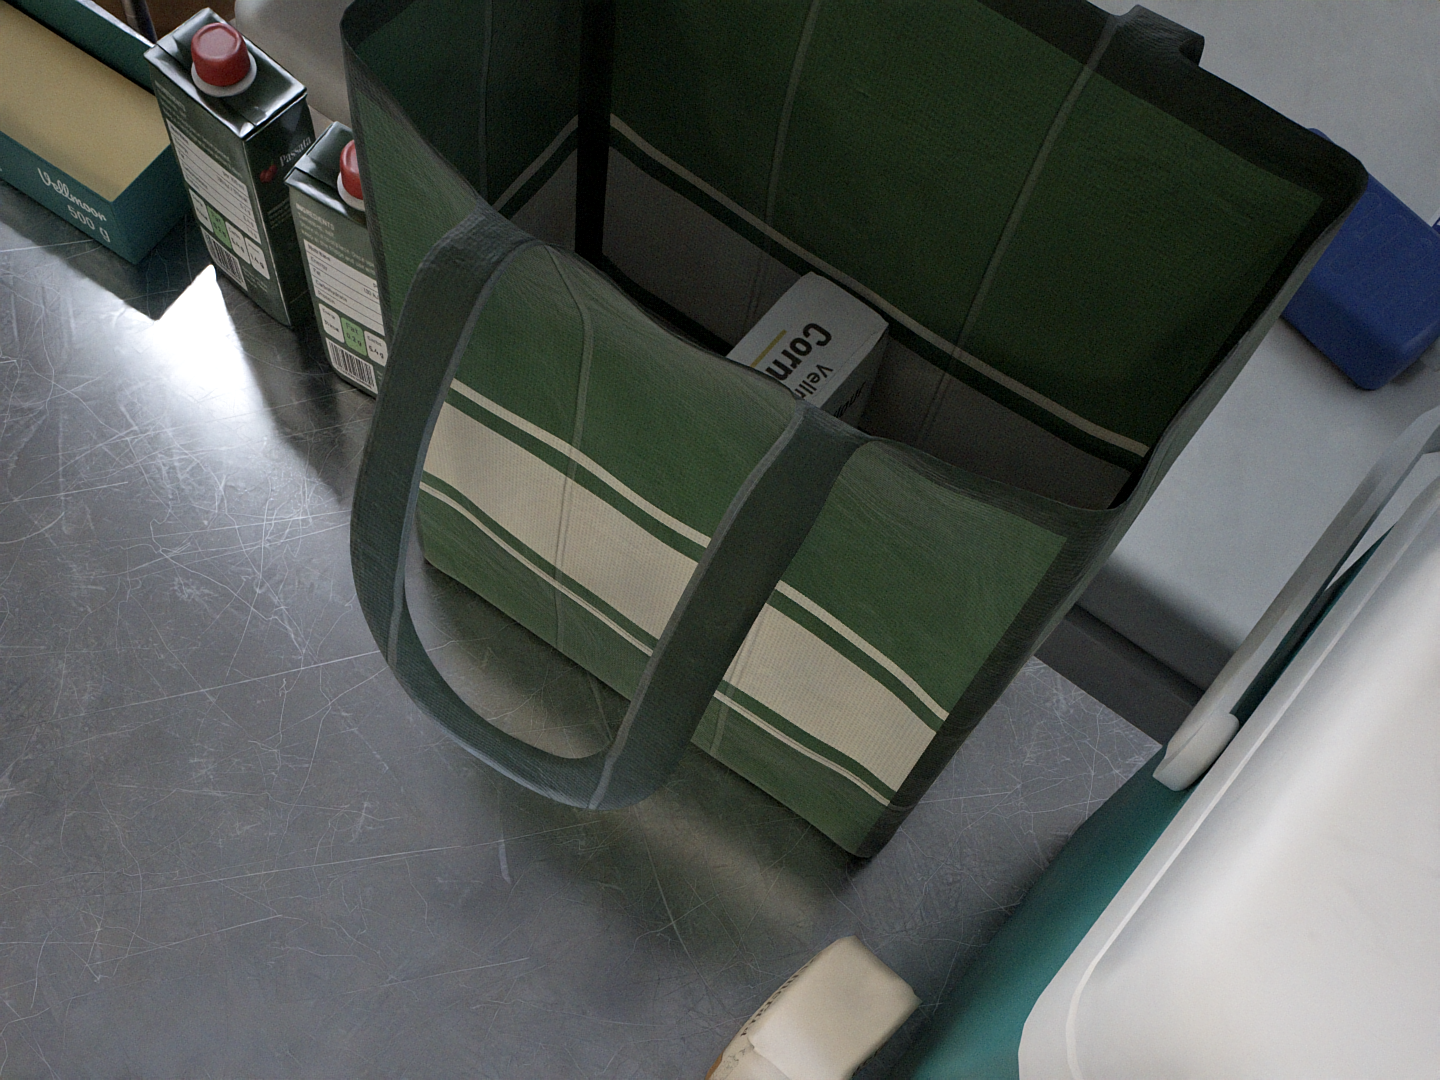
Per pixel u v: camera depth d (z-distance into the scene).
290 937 0.635
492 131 0.508
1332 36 0.832
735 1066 0.520
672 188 0.563
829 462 0.376
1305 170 0.399
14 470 0.693
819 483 0.376
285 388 0.707
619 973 0.633
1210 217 0.424
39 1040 0.622
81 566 0.681
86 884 0.641
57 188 0.704
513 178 0.542
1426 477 0.759
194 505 0.690
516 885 0.643
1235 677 0.390
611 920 0.639
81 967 0.631
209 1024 0.625
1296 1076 0.267
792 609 0.512
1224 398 0.769
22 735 0.658
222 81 0.596
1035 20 0.417
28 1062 0.620
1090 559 0.386
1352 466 0.760
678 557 0.526
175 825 0.648
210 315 0.717
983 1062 0.395
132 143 0.720
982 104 0.440
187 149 0.639
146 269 0.723
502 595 0.656
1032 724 0.666
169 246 0.727
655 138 0.543
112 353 0.710
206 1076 0.619
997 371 0.526
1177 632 0.756
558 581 0.596
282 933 0.636
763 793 0.655
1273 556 0.746
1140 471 0.530
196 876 0.642
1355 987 0.272
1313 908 0.276
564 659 0.671
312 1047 0.623
